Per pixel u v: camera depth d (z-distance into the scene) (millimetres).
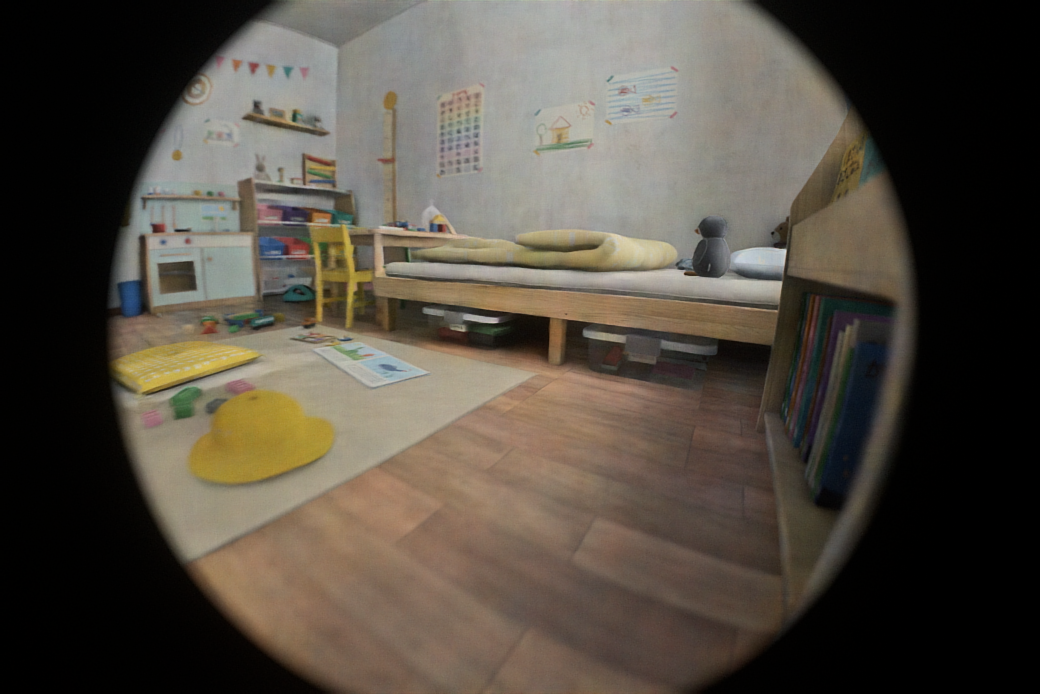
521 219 2348
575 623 352
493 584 402
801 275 554
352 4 2436
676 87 1727
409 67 2641
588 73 1952
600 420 846
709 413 889
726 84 1602
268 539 438
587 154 2047
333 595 368
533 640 332
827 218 415
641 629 341
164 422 701
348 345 1413
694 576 407
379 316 1834
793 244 652
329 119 3174
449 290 1439
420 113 2655
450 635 334
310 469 600
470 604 373
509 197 2369
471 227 2574
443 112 2537
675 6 1632
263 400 632
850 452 408
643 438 763
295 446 619
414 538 469
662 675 286
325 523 482
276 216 2615
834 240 379
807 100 1421
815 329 581
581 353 1431
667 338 1097
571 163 2107
